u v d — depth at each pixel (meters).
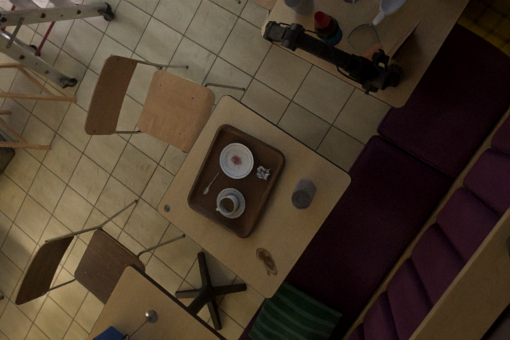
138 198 2.757
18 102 3.088
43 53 3.001
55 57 2.966
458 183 1.708
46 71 2.667
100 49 2.836
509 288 1.140
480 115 1.681
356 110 2.283
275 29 1.453
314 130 2.361
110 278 2.302
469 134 1.694
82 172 2.905
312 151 1.624
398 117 1.788
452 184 1.747
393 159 1.797
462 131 1.701
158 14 2.682
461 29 1.700
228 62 2.527
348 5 1.570
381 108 2.239
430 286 1.401
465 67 1.707
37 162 3.038
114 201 2.820
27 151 3.067
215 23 2.551
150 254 2.734
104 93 1.910
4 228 3.156
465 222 1.433
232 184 1.734
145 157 2.733
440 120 1.732
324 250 1.903
